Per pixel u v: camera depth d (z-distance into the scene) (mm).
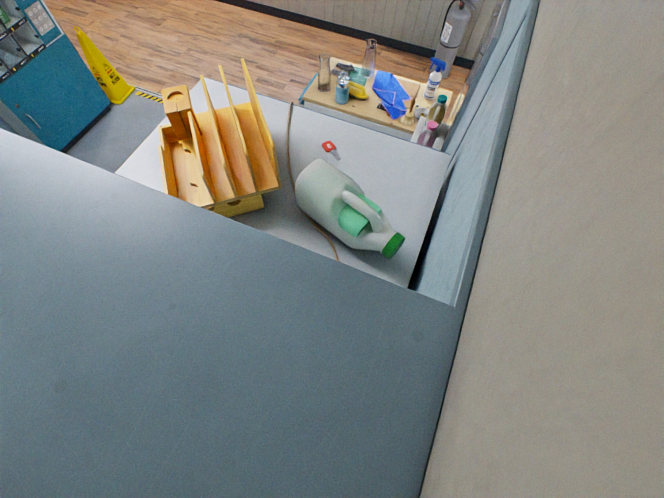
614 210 132
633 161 132
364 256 581
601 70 193
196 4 4029
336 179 524
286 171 663
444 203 621
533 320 161
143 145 687
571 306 136
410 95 2022
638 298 104
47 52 2467
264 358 251
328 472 219
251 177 562
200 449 224
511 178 288
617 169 141
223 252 290
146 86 3350
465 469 170
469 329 246
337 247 588
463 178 507
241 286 277
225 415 233
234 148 618
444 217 549
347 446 226
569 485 102
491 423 162
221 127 642
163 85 3361
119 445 224
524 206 232
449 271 353
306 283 279
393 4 3329
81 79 2775
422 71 3529
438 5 3181
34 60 2407
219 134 572
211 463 220
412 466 222
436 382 245
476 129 574
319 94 2018
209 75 3441
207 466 219
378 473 219
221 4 4037
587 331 121
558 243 166
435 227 617
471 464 166
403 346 257
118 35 3726
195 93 761
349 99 2003
